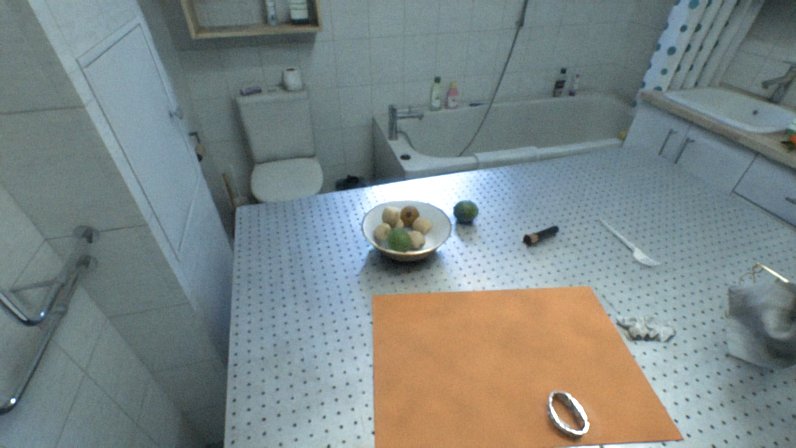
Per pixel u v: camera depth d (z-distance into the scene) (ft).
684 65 5.890
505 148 8.801
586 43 7.988
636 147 4.718
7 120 2.021
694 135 5.455
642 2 7.547
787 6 5.416
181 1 5.360
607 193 3.918
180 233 3.171
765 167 4.681
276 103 6.585
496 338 2.538
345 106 7.522
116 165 2.306
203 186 4.144
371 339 2.552
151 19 5.308
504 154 6.302
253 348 2.501
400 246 3.000
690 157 5.565
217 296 3.948
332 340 2.547
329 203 3.798
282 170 6.720
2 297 1.757
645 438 2.042
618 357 2.424
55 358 2.390
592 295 2.828
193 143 6.321
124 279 2.830
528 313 2.700
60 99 2.022
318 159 8.089
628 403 2.191
